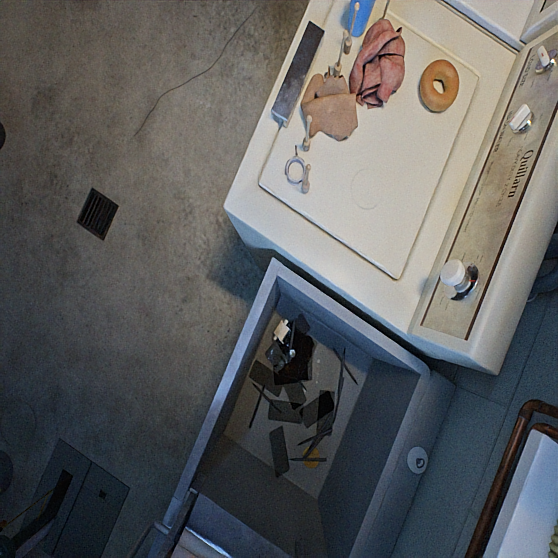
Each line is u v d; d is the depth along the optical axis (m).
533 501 0.344
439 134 0.718
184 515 0.661
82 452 1.585
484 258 0.577
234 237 1.627
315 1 0.726
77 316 1.607
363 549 0.744
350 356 1.090
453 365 0.826
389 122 0.718
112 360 1.601
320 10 0.726
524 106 0.596
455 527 0.606
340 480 0.956
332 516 0.910
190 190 1.633
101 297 1.611
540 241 0.536
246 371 1.019
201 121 1.645
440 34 0.726
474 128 0.720
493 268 0.552
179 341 1.607
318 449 1.078
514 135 0.625
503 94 0.709
